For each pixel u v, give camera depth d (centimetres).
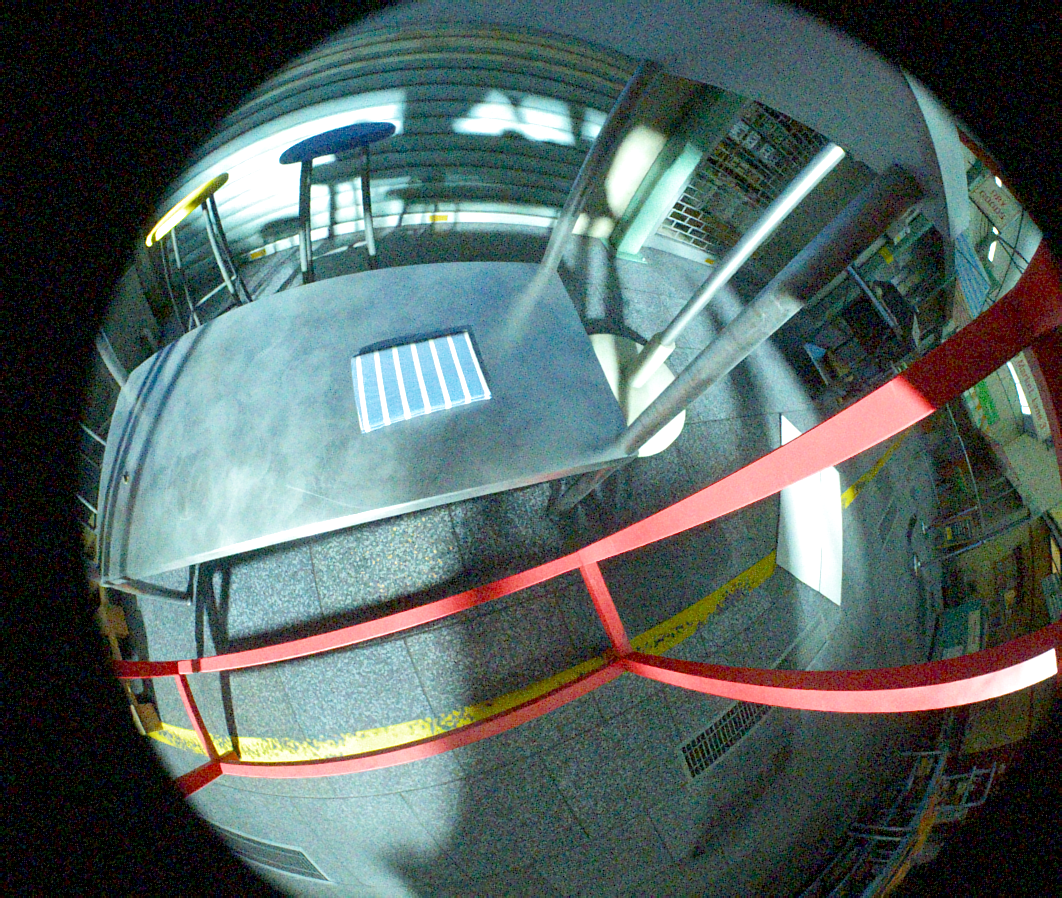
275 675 41.1
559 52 41.8
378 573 64.0
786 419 158.5
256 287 65.1
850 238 14.6
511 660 69.3
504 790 53.7
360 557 63.3
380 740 47.7
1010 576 169.1
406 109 48.6
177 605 27.3
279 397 31.1
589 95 68.9
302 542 57.2
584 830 53.9
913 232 135.9
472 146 82.3
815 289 20.2
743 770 77.2
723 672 40.7
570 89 64.1
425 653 61.9
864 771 98.5
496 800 51.5
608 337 111.8
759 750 82.5
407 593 65.4
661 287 159.1
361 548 64.1
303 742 36.9
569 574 83.3
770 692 30.9
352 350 38.5
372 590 61.9
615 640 67.4
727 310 184.2
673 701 79.9
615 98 72.6
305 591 53.7
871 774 100.2
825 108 7.2
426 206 103.9
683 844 57.9
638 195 127.7
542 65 48.0
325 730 42.0
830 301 268.3
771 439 145.6
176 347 19.0
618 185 123.6
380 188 81.6
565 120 81.6
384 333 41.7
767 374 171.4
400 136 61.1
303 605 52.3
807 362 219.3
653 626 86.8
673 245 181.4
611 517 94.3
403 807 40.8
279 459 29.2
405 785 44.6
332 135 22.9
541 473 44.3
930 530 309.5
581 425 49.8
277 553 52.8
